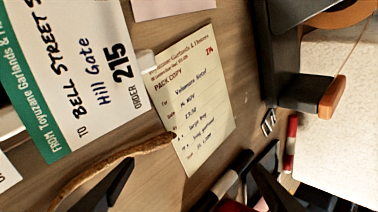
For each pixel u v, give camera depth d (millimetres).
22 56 71
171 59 170
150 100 167
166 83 171
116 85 100
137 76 107
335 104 242
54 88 82
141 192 181
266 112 316
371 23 384
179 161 206
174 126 188
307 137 415
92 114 95
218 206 273
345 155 368
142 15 144
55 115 84
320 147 402
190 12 175
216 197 239
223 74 220
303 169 453
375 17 476
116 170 90
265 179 89
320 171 422
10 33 67
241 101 260
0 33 65
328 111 235
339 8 183
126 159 102
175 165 203
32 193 120
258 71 273
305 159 439
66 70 84
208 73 204
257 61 266
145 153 163
